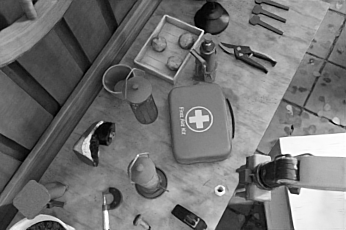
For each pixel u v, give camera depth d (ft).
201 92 3.819
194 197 3.704
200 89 3.832
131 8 4.173
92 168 3.911
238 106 4.010
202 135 3.646
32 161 3.609
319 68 7.058
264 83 4.078
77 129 4.088
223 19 4.320
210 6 4.153
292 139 4.251
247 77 4.123
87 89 3.935
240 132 3.902
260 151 6.592
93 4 3.465
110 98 4.187
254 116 3.952
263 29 4.325
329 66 7.058
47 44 3.129
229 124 3.946
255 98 4.025
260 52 4.146
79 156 3.779
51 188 3.378
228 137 3.623
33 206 3.153
